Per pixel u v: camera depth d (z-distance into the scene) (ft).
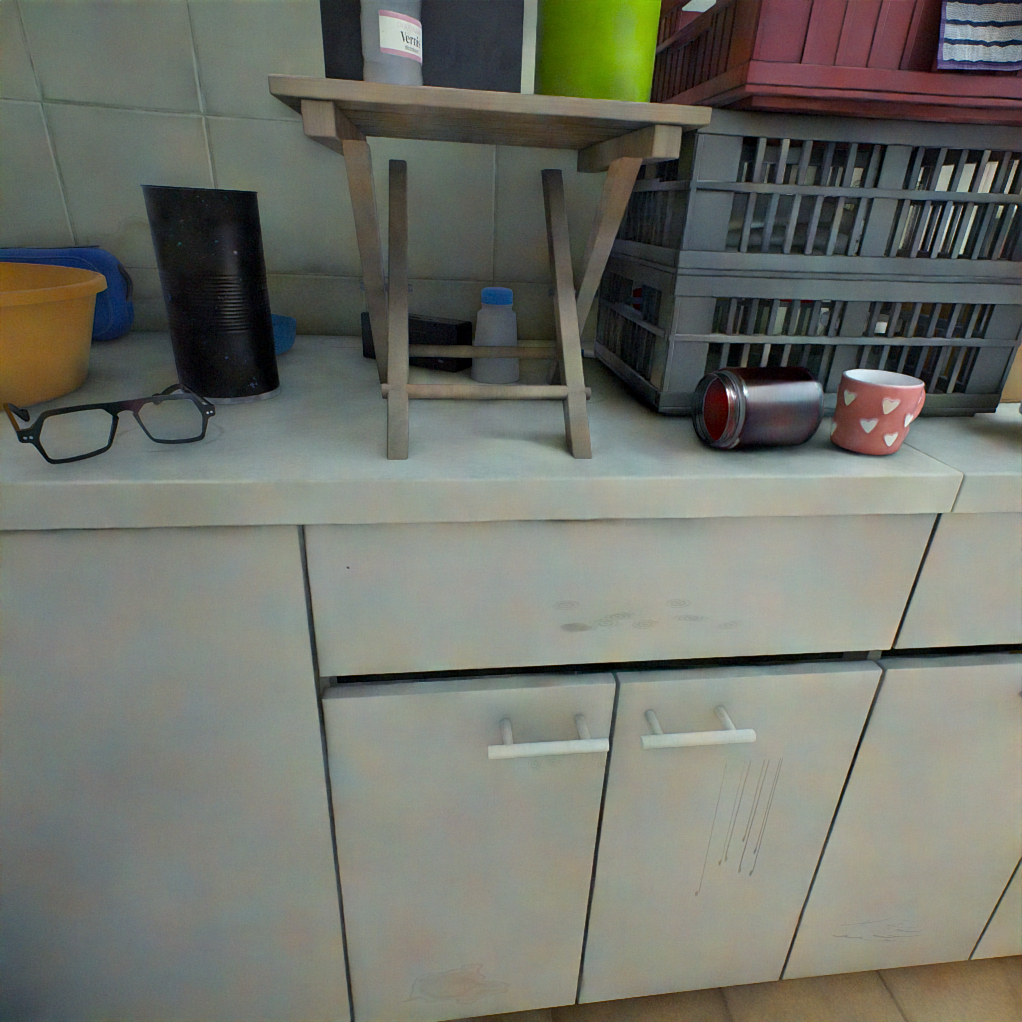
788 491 1.863
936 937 3.028
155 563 1.744
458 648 1.993
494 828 2.349
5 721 1.890
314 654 1.975
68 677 1.856
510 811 2.323
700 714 2.244
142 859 2.185
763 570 2.019
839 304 2.192
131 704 1.922
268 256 3.216
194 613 1.823
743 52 1.809
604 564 1.933
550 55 1.784
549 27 1.765
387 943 2.539
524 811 2.332
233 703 1.969
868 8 1.751
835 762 2.438
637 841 2.481
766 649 2.158
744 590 2.043
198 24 2.810
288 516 1.695
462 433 2.050
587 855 2.478
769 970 2.969
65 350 2.124
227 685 1.939
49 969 2.344
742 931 2.816
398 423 1.855
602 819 2.407
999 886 2.917
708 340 2.178
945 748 2.483
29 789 2.002
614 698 2.211
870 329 2.244
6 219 3.016
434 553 1.842
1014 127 2.023
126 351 2.851
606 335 2.923
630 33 1.730
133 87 2.871
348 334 3.420
